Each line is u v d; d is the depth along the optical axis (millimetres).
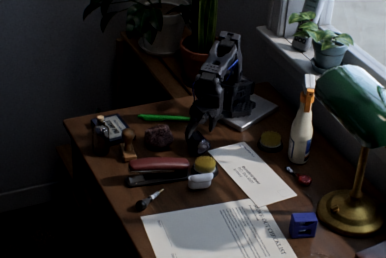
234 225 1676
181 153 1885
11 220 2750
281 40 2112
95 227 1931
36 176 2763
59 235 2696
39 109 2620
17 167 2705
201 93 1772
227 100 1969
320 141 1981
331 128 2004
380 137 1469
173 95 2243
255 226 1679
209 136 1957
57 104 2643
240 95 2019
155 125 1978
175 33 2398
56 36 2504
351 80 1574
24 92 2559
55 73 2575
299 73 2069
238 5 2340
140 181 1764
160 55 2422
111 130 1913
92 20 2533
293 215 1647
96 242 1976
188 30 2602
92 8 2281
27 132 2647
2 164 2669
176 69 2372
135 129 1955
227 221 1685
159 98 2832
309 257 1613
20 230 2706
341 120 1542
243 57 2377
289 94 2166
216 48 1838
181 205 1719
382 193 1856
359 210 1706
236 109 2014
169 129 1887
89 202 1931
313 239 1662
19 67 2502
